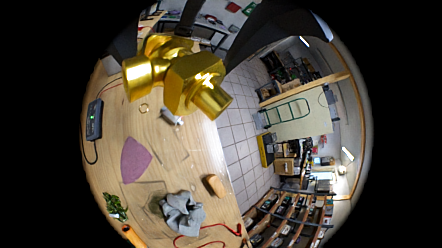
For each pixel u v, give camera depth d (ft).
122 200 0.274
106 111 0.304
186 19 0.354
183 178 0.752
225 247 0.714
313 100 3.604
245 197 4.773
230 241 0.805
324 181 4.124
